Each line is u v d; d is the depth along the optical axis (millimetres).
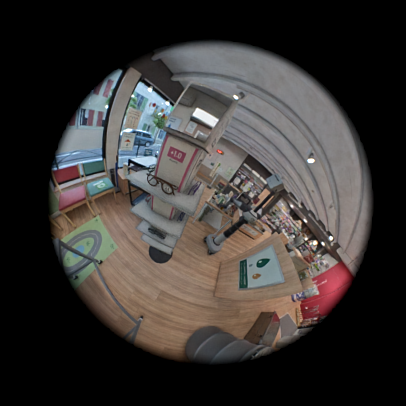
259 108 630
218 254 1480
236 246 1941
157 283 567
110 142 463
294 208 3021
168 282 655
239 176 3898
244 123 1301
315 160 572
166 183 218
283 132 765
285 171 1901
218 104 112
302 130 375
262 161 2885
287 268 354
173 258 983
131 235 810
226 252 1621
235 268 915
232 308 583
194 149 201
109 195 854
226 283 797
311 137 346
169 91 532
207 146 190
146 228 406
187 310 426
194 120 142
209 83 448
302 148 679
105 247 402
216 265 1243
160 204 326
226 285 764
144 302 281
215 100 105
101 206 627
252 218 898
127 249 634
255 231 2442
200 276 945
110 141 453
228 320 384
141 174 229
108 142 430
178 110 121
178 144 192
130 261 557
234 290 606
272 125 806
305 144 556
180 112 125
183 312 384
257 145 1868
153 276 611
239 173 3662
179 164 228
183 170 239
